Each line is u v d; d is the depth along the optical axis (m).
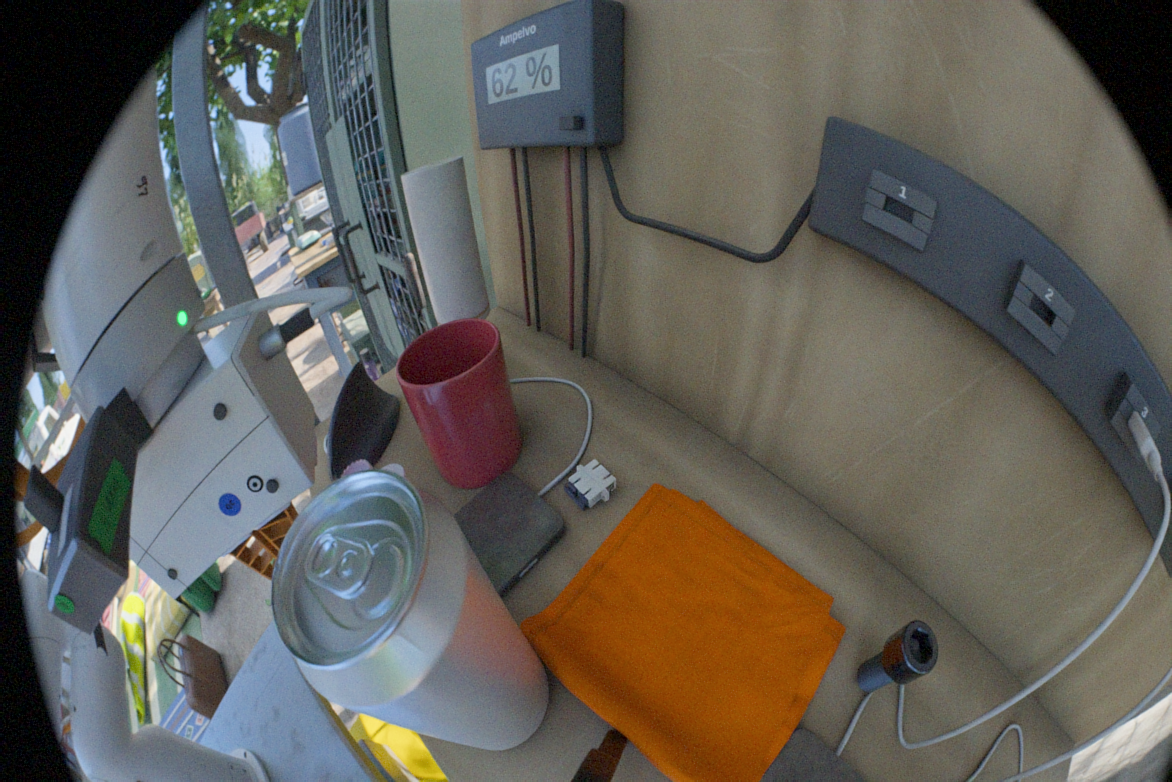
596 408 0.344
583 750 0.185
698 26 0.119
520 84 0.185
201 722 0.590
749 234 0.199
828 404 0.227
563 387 0.363
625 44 0.151
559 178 0.269
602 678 0.199
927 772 0.153
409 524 0.090
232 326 0.092
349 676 0.067
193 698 0.505
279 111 1.326
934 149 0.090
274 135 6.511
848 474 0.243
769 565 0.248
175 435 0.065
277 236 7.653
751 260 0.194
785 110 0.131
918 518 0.211
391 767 0.498
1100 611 0.090
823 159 0.121
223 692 0.664
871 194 0.108
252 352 0.088
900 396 0.183
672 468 0.303
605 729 0.193
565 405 0.347
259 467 0.101
